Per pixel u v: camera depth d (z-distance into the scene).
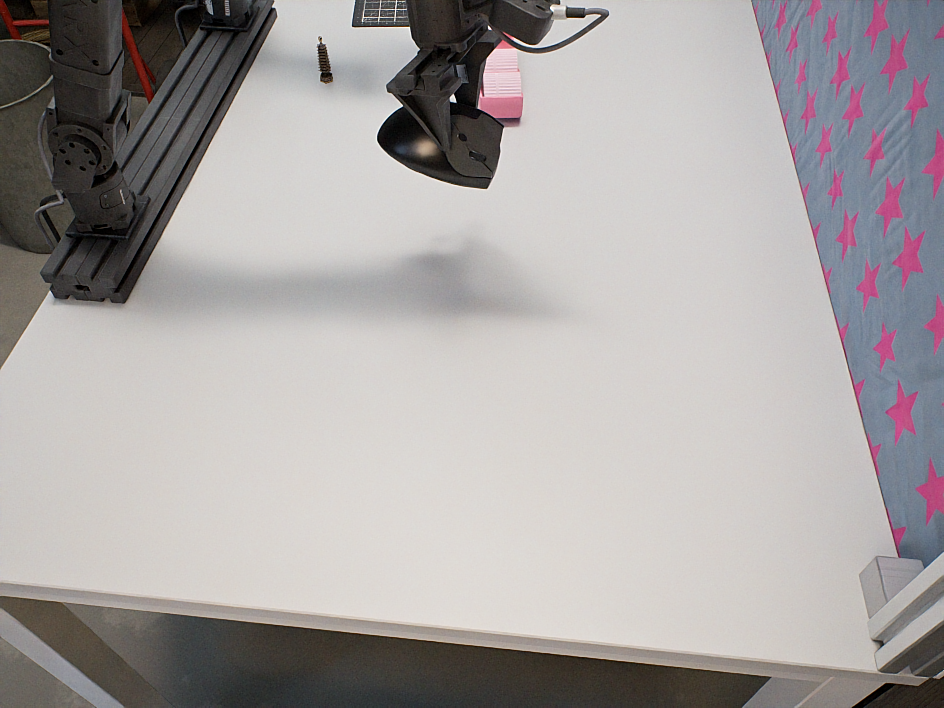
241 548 0.649
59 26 0.659
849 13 0.842
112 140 0.745
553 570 0.636
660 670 1.388
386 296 0.835
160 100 1.003
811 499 0.678
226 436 0.720
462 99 0.747
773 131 1.027
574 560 0.642
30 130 1.811
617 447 0.712
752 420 0.731
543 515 0.668
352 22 1.209
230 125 1.037
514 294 0.837
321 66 1.085
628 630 0.605
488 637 0.613
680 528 0.660
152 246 0.876
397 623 0.610
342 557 0.644
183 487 0.686
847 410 0.738
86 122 0.735
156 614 1.455
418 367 0.772
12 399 0.748
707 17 1.222
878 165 0.741
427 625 0.608
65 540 0.654
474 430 0.724
